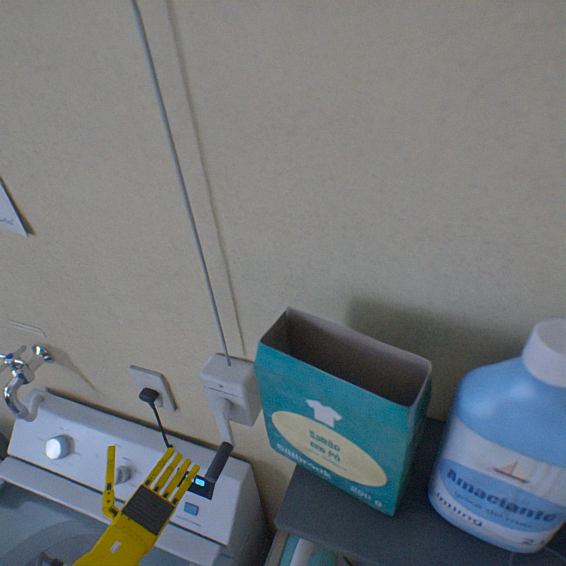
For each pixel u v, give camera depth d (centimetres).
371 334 54.8
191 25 38.2
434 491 49.8
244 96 40.6
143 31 38.0
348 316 54.3
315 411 45.9
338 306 53.8
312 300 54.8
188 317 67.8
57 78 47.4
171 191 51.8
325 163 41.9
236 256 54.8
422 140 37.2
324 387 42.5
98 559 64.0
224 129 43.7
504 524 44.8
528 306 43.8
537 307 43.5
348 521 51.7
